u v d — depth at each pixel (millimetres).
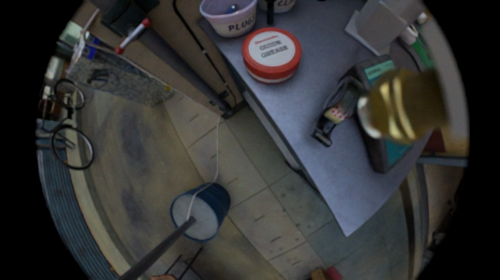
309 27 208
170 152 1042
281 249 912
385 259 760
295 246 904
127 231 1057
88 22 68
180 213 669
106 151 1141
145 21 98
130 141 1098
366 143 182
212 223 651
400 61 184
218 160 1001
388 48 180
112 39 136
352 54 197
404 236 755
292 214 928
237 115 1008
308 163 195
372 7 121
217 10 202
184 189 1013
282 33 173
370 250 811
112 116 1156
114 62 605
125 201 1073
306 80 202
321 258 868
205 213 657
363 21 160
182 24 222
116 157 1113
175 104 1064
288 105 203
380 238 810
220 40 221
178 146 1038
